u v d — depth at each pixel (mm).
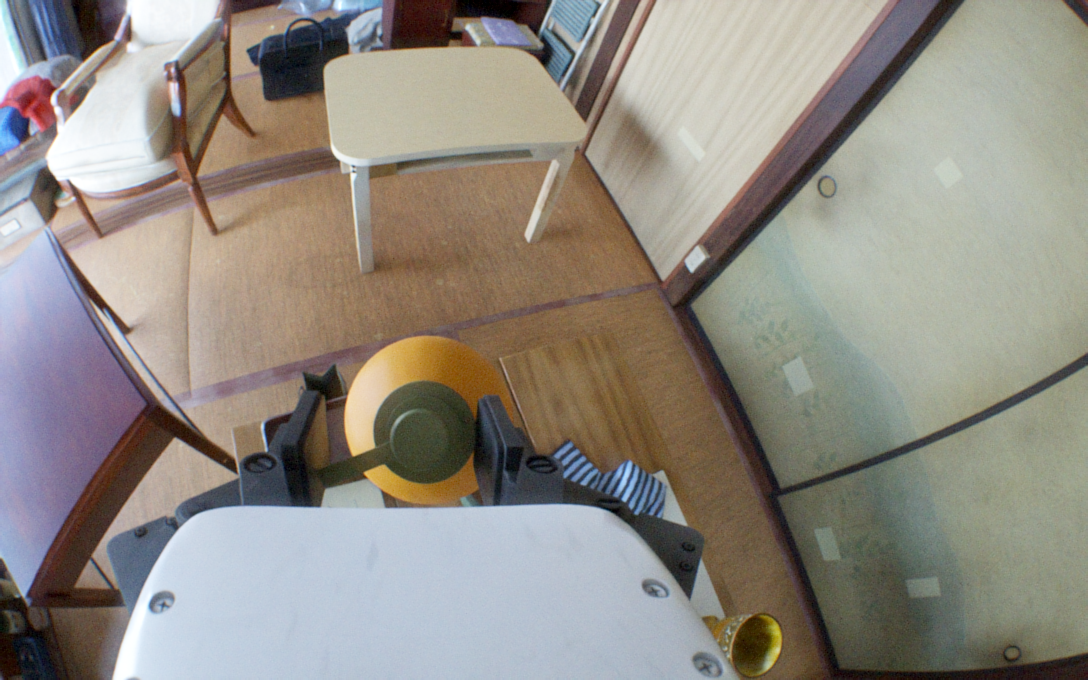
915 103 718
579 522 88
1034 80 399
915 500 949
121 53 1592
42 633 488
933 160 736
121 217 1219
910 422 974
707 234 1468
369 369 188
